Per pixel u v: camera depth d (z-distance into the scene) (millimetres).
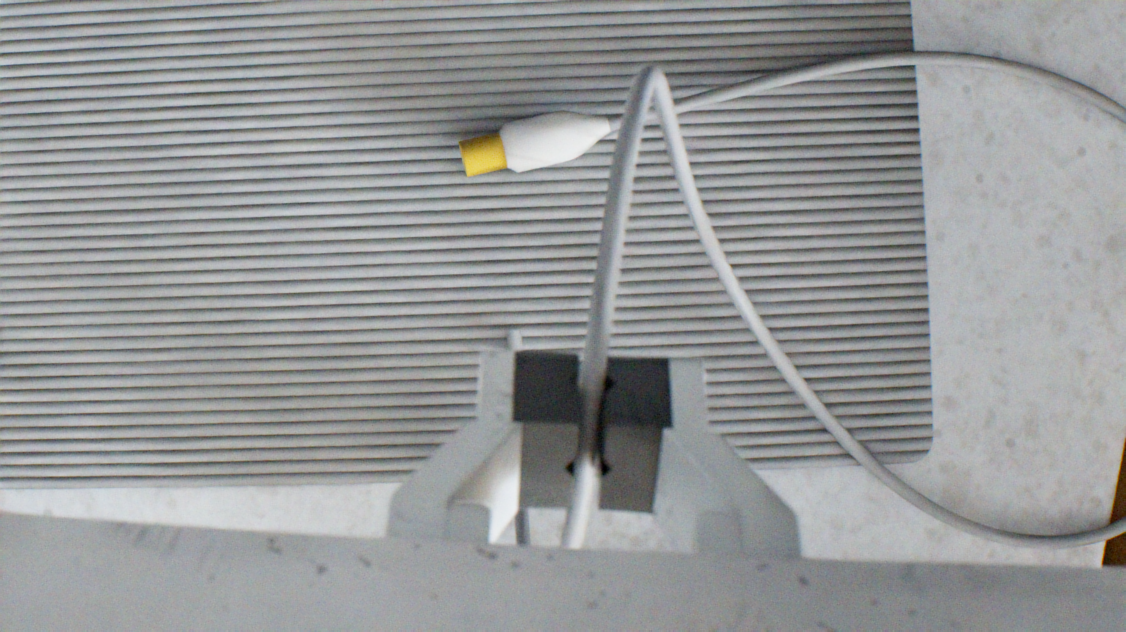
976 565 200
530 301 416
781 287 407
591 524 415
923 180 407
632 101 262
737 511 221
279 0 430
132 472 428
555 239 416
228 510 428
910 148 404
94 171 434
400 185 423
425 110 423
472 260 419
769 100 410
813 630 195
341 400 422
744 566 205
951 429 403
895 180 404
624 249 414
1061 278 400
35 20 439
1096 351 398
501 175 419
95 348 431
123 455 429
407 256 421
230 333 427
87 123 435
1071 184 401
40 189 436
